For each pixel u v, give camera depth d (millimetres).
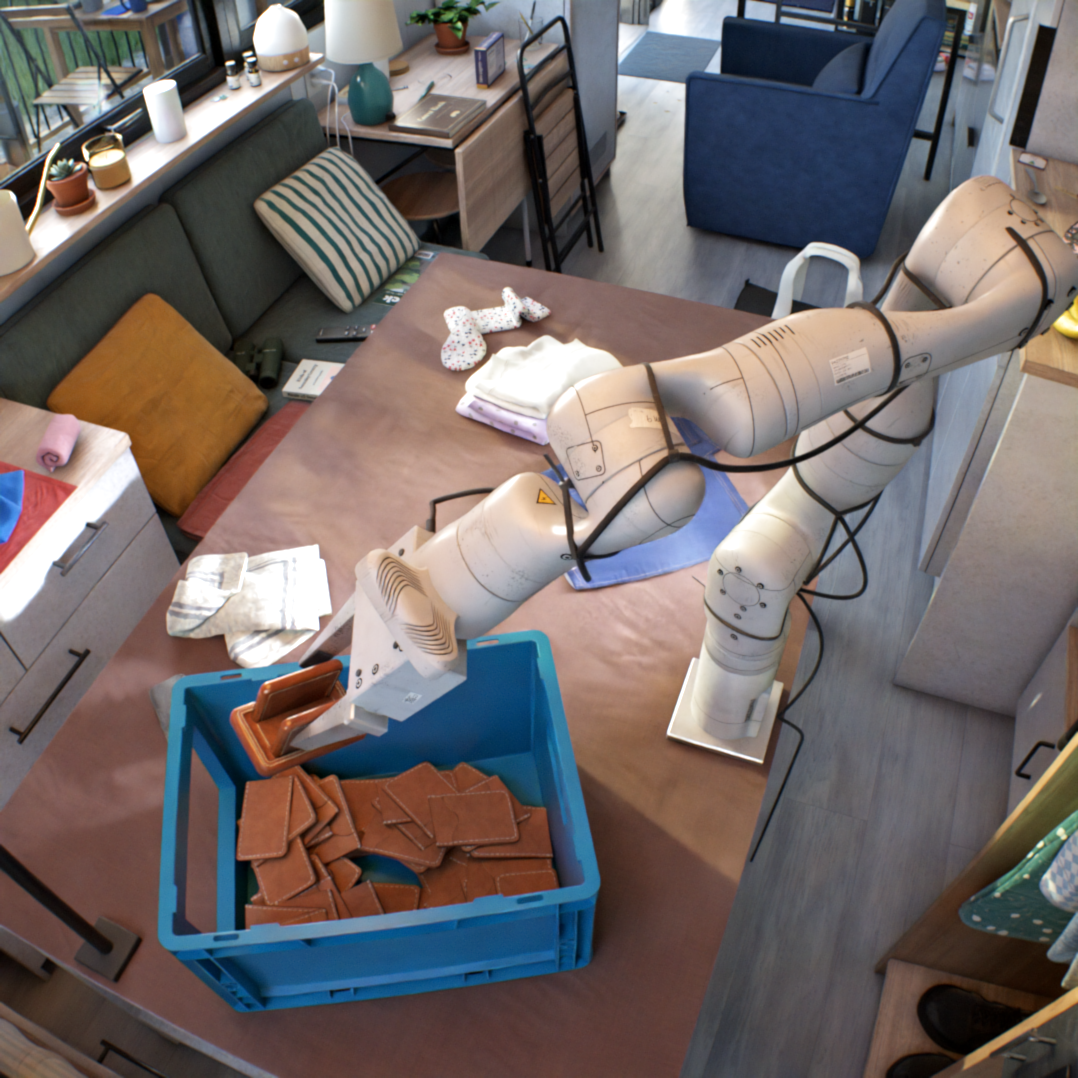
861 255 3216
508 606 619
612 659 1240
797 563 922
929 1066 1379
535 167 2855
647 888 1027
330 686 802
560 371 1585
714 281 3191
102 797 1105
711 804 1095
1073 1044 699
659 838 1068
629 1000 940
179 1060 1546
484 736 1104
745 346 559
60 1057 1122
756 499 1431
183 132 1888
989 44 2939
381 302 2331
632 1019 926
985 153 2504
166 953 973
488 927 861
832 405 563
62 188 1629
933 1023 1439
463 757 1131
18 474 1432
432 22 2929
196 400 1895
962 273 594
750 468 579
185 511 1854
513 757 1142
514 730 1105
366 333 2220
